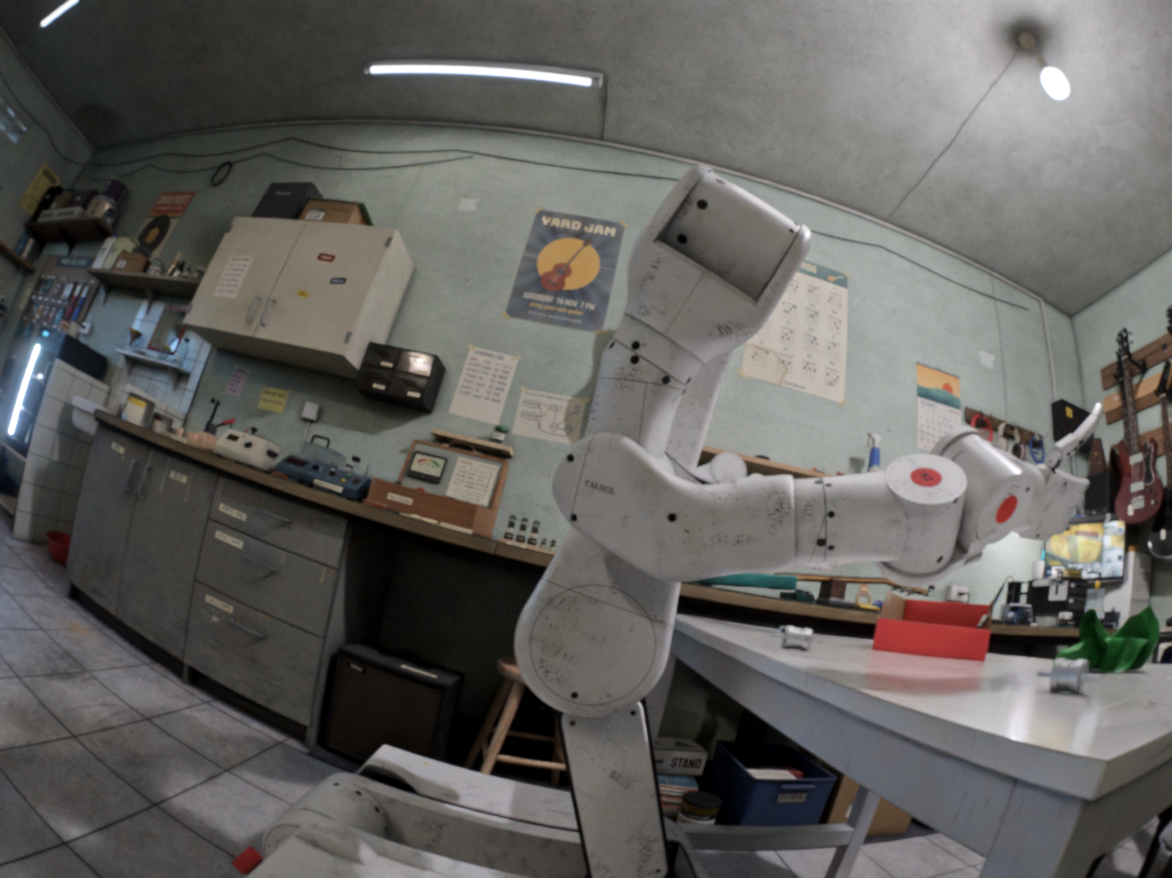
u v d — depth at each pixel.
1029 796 0.126
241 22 1.663
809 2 1.357
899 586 1.567
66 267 2.219
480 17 1.752
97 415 1.381
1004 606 1.790
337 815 0.473
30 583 1.111
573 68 1.997
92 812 0.428
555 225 2.302
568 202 2.341
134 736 0.778
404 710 1.291
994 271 2.377
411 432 2.035
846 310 2.251
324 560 1.349
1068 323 2.363
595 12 1.665
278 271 1.868
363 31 1.833
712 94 1.978
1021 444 2.061
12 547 1.251
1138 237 1.482
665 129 2.269
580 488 0.444
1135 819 0.084
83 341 2.100
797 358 2.174
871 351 2.205
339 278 1.861
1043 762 0.123
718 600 1.325
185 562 1.315
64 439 1.704
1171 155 0.917
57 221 2.010
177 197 2.359
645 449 0.455
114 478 1.365
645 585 0.509
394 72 2.113
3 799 0.243
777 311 2.229
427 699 1.302
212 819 0.664
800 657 0.491
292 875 0.316
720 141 2.253
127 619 1.242
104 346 2.094
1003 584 1.770
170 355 2.081
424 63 2.014
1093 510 1.799
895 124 1.774
